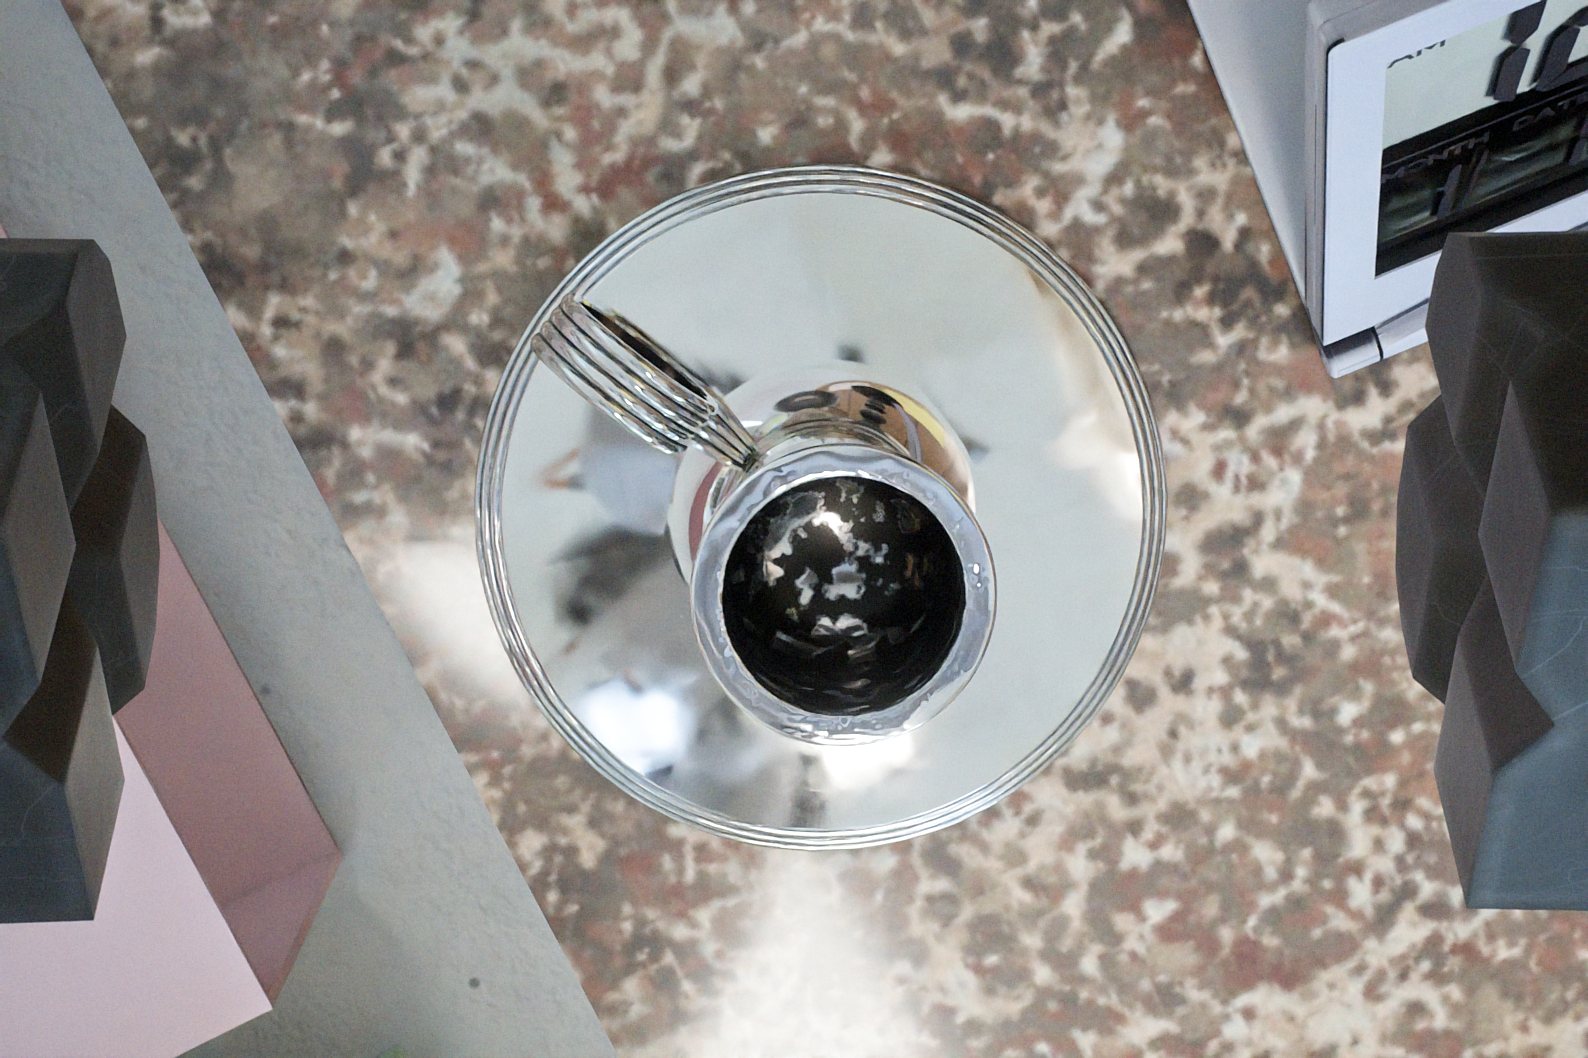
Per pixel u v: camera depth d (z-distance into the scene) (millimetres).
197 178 326
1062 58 326
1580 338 96
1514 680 99
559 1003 342
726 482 324
